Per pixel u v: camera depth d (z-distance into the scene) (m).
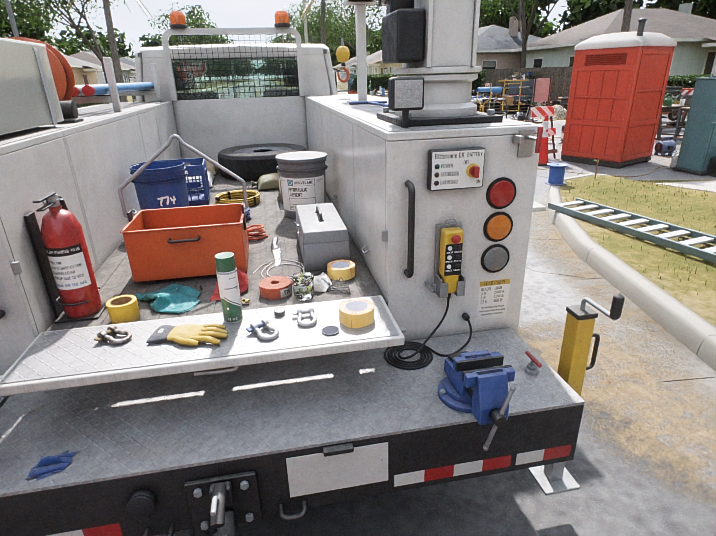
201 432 1.429
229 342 1.488
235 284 1.558
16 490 1.244
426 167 1.641
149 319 1.734
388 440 1.420
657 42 7.885
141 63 4.338
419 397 1.556
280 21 4.294
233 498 1.352
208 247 2.007
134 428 1.454
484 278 1.857
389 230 1.703
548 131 9.496
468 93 1.801
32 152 1.708
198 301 1.843
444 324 1.903
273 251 2.308
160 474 1.309
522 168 1.711
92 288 1.745
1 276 1.509
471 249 1.797
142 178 2.603
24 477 1.284
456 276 1.757
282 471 1.387
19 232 1.570
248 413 1.504
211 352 1.437
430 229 1.733
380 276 1.898
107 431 1.444
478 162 1.632
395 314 1.841
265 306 1.802
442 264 1.736
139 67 4.347
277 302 1.836
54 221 1.610
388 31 1.743
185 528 1.399
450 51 1.681
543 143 8.891
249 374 1.702
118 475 1.284
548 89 9.389
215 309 1.795
